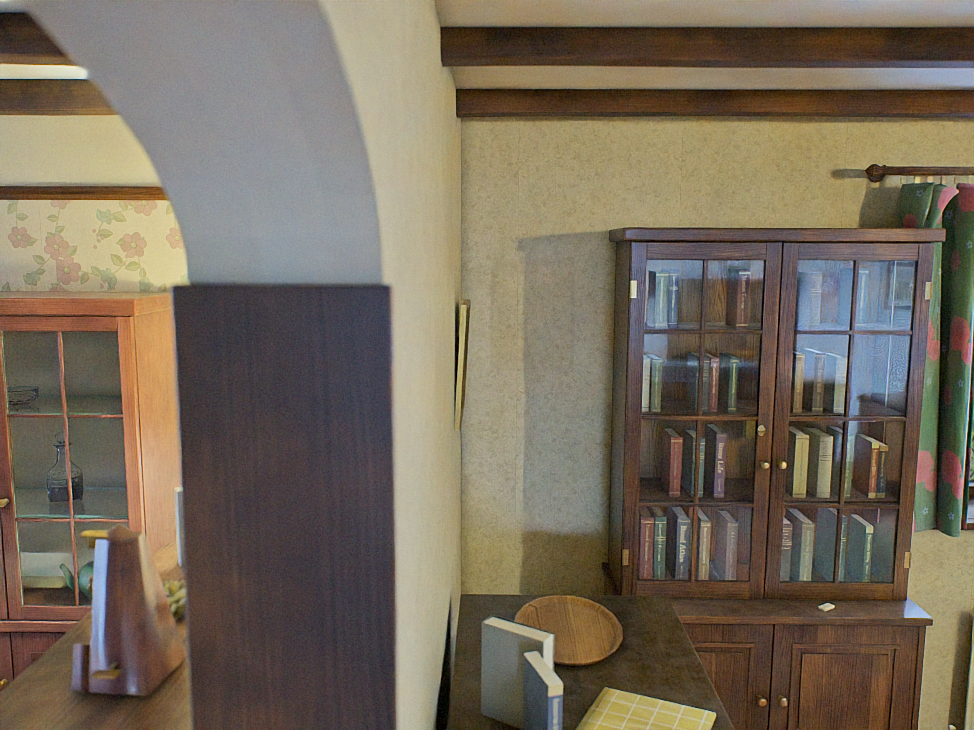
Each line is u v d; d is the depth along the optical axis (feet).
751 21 5.279
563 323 9.018
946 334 8.549
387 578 2.835
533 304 8.995
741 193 8.799
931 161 8.724
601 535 9.341
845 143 8.712
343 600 2.849
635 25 5.385
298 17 1.836
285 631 2.868
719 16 5.169
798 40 5.409
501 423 9.181
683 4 4.919
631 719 5.214
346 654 2.876
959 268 8.216
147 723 3.572
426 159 4.435
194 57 1.999
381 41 2.679
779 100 7.516
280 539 2.822
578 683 5.729
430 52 4.658
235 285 2.709
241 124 2.294
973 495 10.039
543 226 8.878
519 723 5.179
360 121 2.275
